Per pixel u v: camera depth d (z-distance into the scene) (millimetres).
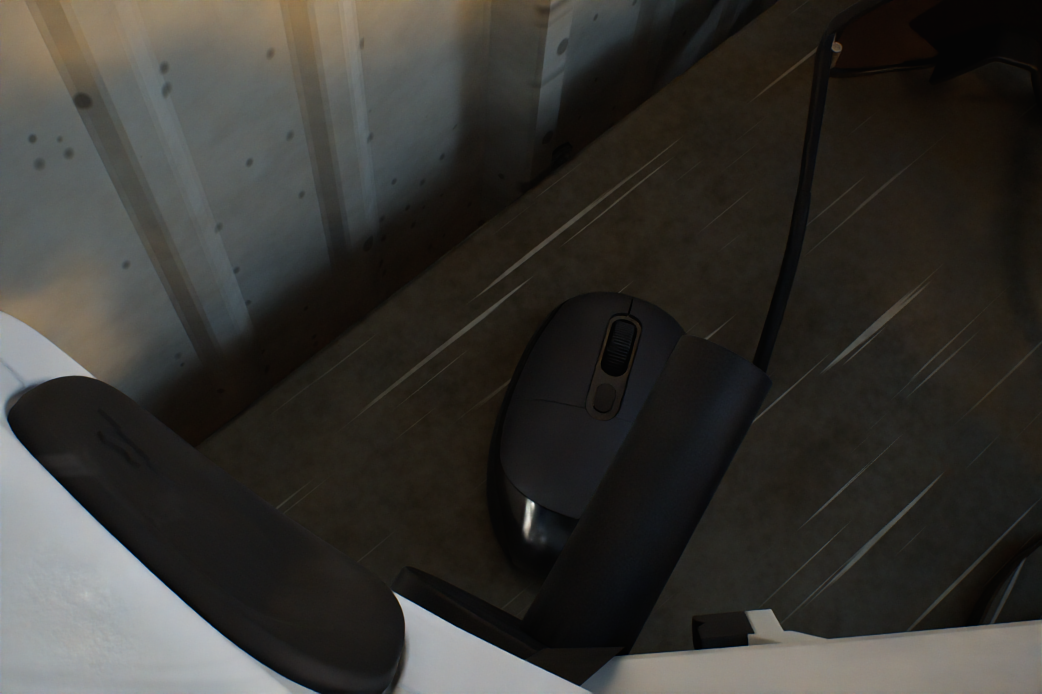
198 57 369
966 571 445
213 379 550
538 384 427
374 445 450
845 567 444
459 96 510
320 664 79
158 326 479
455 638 100
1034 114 507
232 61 383
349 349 461
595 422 417
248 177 443
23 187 357
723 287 476
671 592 438
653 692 185
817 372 467
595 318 441
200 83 380
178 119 386
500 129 544
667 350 438
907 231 487
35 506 78
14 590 78
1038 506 454
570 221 481
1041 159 501
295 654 79
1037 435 463
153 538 80
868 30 477
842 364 468
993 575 445
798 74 507
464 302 469
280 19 384
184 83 374
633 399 422
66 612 77
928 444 460
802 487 452
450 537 441
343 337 462
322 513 441
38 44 317
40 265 393
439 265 473
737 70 506
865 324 474
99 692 76
